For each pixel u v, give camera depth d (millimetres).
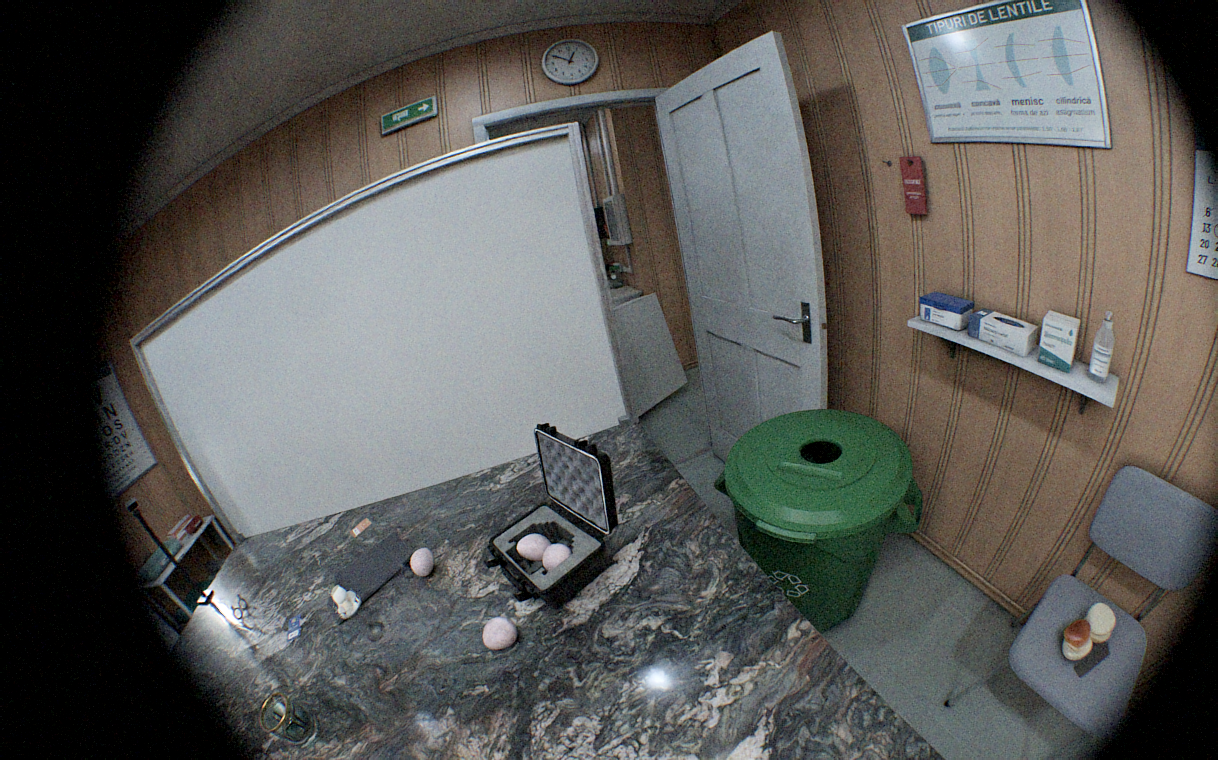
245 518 686
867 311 1457
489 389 1038
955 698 621
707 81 1253
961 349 1049
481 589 655
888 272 1282
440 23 918
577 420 1178
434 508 924
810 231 1158
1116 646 271
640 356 2893
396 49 940
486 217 897
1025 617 758
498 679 451
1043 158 530
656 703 416
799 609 1066
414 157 1282
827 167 1368
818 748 292
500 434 1088
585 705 415
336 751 210
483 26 1094
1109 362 462
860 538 866
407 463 980
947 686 714
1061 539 665
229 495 639
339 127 1032
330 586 591
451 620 568
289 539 731
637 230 3098
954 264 982
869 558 972
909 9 636
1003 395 908
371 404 887
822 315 1271
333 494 875
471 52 1187
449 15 890
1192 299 232
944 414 1183
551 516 777
